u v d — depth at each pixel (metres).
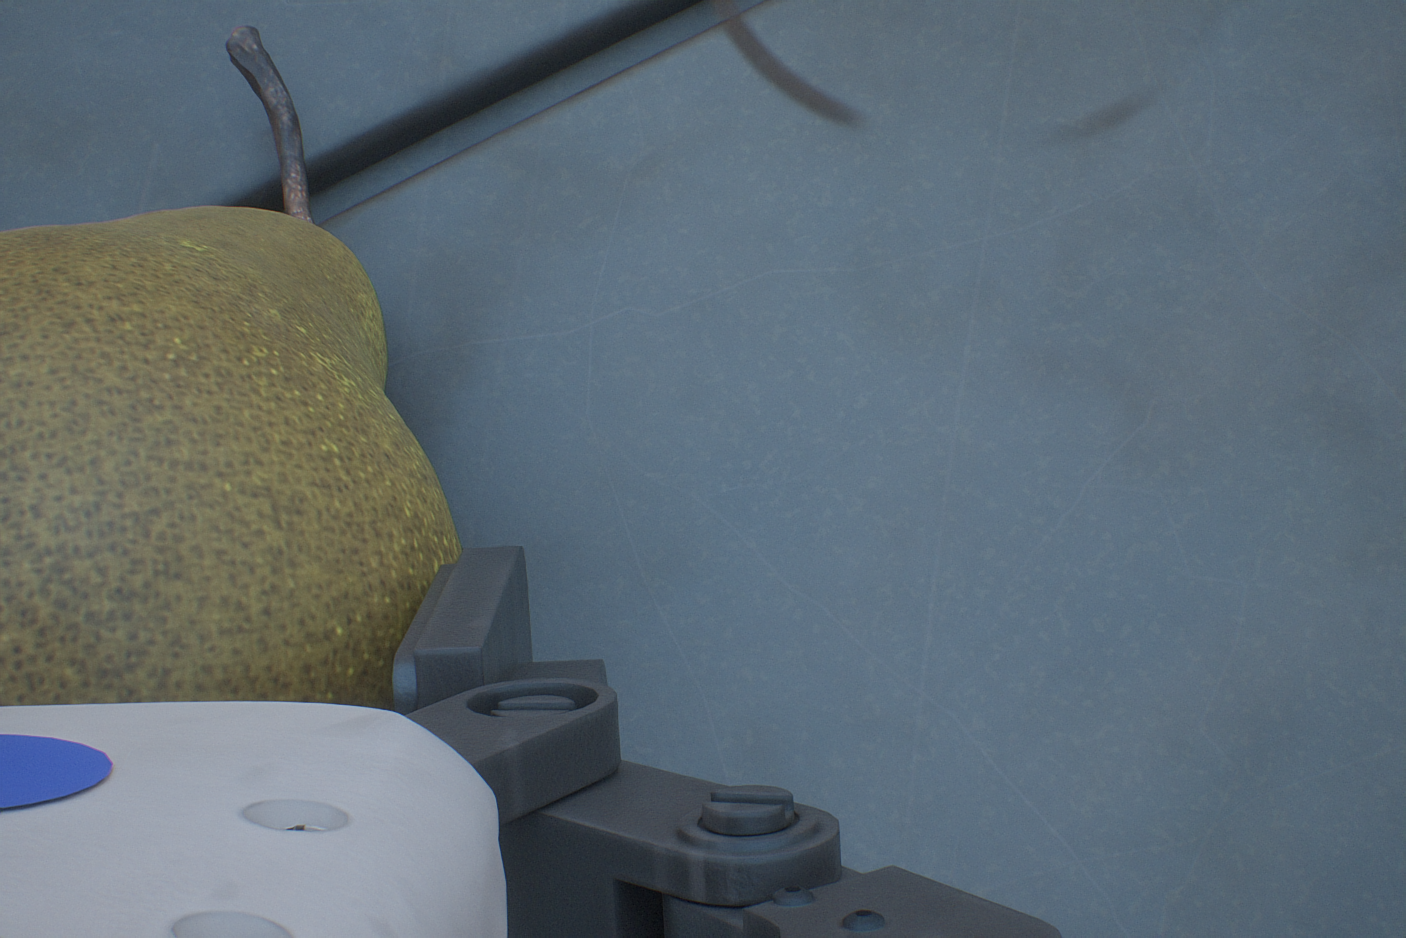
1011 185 0.306
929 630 0.283
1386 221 0.302
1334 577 0.283
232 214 0.271
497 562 0.221
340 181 0.317
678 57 0.316
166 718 0.157
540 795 0.178
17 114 0.316
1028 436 0.292
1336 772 0.274
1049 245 0.302
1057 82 0.312
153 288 0.228
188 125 0.314
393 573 0.226
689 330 0.300
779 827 0.170
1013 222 0.304
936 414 0.294
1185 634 0.281
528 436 0.295
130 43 0.320
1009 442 0.292
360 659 0.221
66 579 0.208
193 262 0.239
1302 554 0.285
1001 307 0.299
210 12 0.322
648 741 0.279
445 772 0.151
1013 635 0.282
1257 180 0.305
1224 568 0.284
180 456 0.216
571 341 0.300
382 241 0.306
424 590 0.229
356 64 0.317
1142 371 0.295
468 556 0.224
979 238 0.303
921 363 0.297
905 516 0.289
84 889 0.121
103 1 0.323
